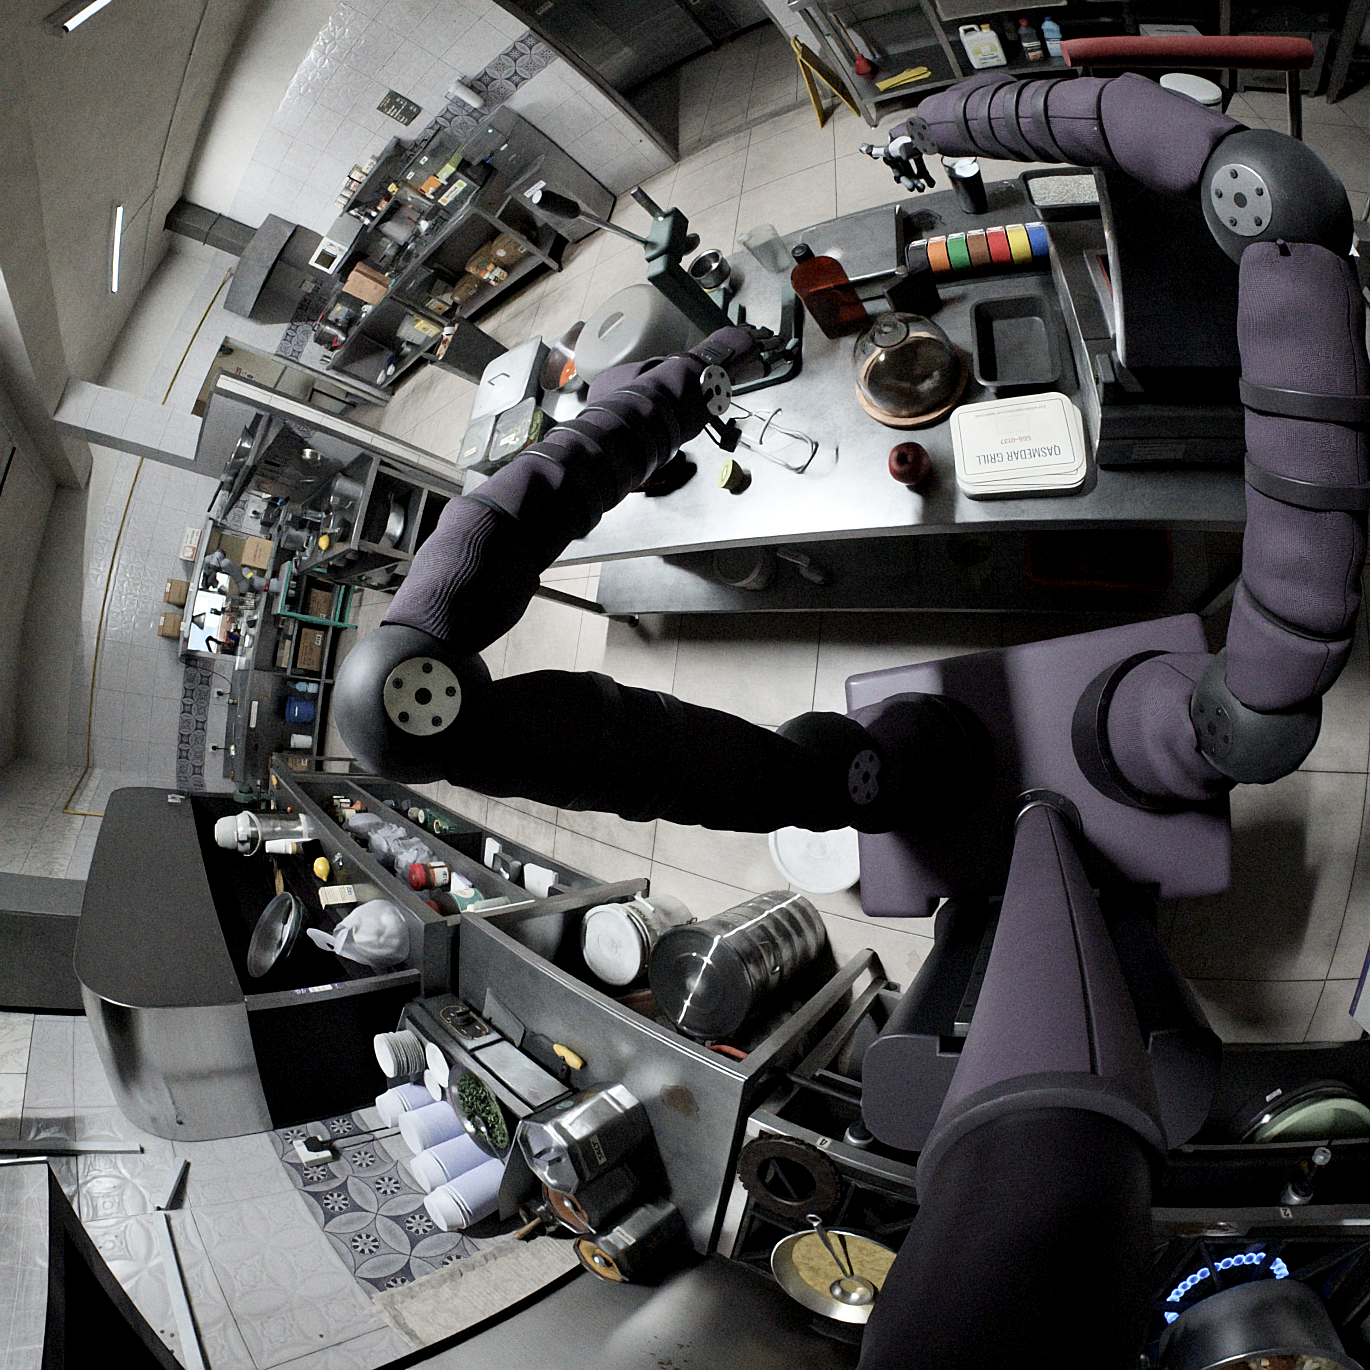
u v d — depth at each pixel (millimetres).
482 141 2258
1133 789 416
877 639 1648
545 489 323
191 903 1152
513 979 1200
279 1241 451
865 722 529
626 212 2997
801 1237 651
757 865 1769
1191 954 948
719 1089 831
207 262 2988
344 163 2416
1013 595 1224
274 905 1611
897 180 510
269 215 2682
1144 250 297
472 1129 933
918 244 738
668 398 393
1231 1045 746
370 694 243
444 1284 535
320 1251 483
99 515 2776
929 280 706
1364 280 218
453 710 264
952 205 752
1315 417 138
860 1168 661
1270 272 119
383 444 2438
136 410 1938
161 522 3334
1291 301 117
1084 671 497
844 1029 1146
